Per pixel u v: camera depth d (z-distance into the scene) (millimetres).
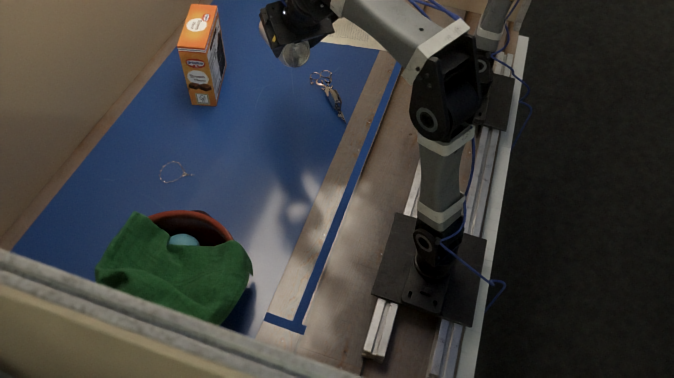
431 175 752
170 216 929
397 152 1177
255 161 1134
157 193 1069
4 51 873
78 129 1118
